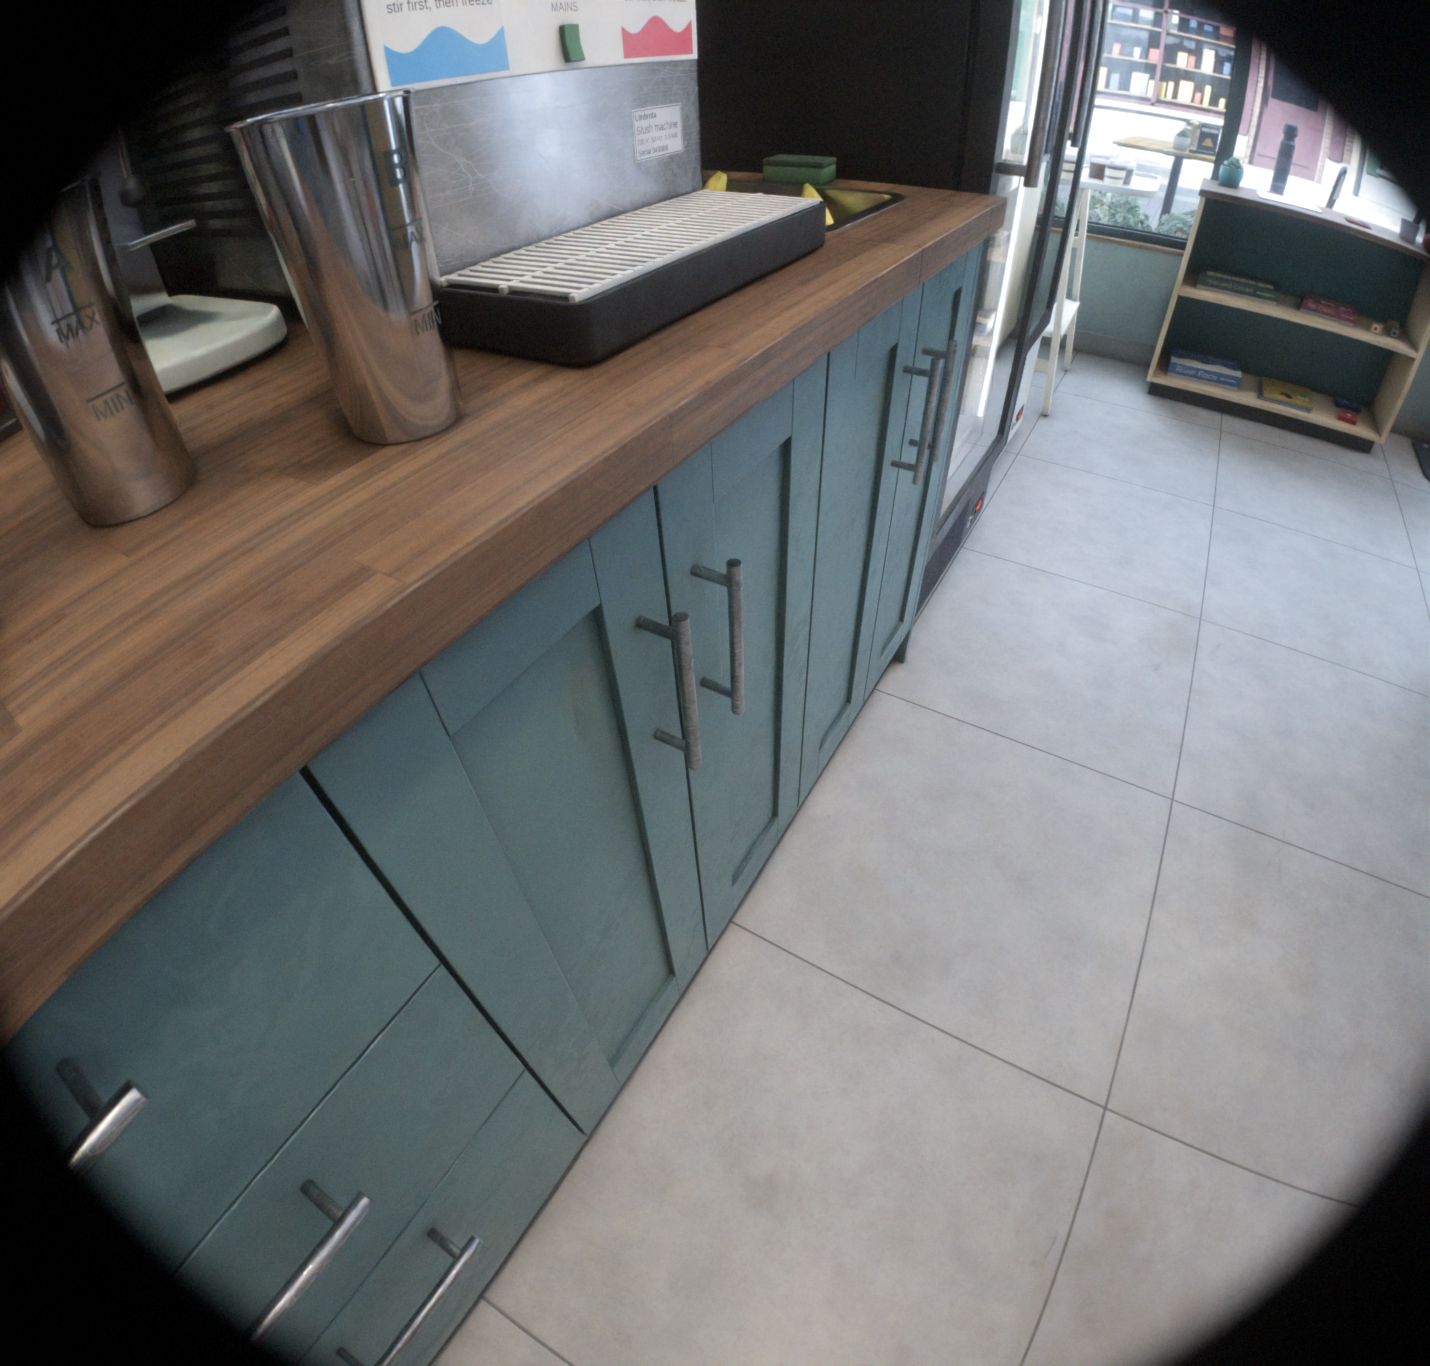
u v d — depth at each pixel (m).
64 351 0.289
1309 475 2.149
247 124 0.273
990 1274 0.781
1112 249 2.589
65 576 0.323
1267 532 1.907
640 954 0.788
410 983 0.431
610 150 0.596
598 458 0.382
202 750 0.241
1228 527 1.924
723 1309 0.768
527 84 0.497
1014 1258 0.791
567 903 0.596
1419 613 1.644
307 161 0.289
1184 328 2.598
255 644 0.279
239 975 0.313
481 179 0.500
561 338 0.459
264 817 0.301
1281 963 1.039
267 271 0.557
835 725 1.202
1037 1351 0.711
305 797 0.318
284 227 0.312
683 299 0.527
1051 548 1.856
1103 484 2.094
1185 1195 0.822
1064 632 1.617
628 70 0.574
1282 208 1.955
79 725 0.248
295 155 0.286
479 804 0.435
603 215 0.621
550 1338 0.743
